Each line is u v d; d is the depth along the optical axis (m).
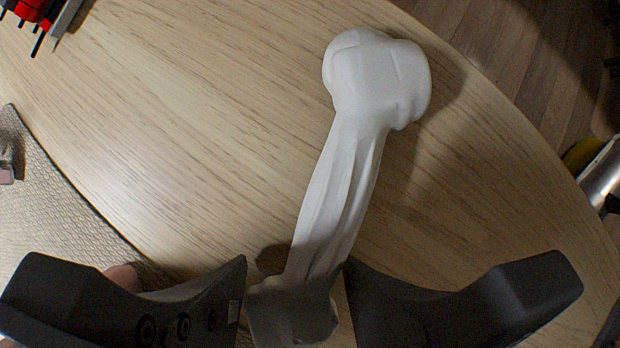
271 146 0.144
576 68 0.853
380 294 0.081
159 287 0.149
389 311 0.072
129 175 0.146
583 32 0.834
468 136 0.142
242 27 0.139
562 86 0.864
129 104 0.143
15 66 0.141
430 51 0.139
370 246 0.147
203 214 0.147
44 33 0.124
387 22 0.138
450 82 0.140
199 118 0.143
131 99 0.143
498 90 0.139
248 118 0.143
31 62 0.141
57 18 0.120
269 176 0.145
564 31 0.841
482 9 0.851
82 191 0.148
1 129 0.143
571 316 0.152
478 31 0.859
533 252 0.147
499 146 0.142
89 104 0.143
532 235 0.146
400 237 0.147
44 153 0.144
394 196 0.145
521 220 0.145
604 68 0.844
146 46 0.140
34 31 0.123
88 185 0.147
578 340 0.155
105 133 0.145
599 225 0.145
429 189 0.144
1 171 0.125
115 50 0.141
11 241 0.151
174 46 0.140
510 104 0.140
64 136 0.145
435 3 0.855
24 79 0.142
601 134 0.874
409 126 0.142
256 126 0.143
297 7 0.138
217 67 0.141
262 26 0.139
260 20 0.139
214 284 0.085
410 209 0.145
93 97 0.143
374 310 0.086
